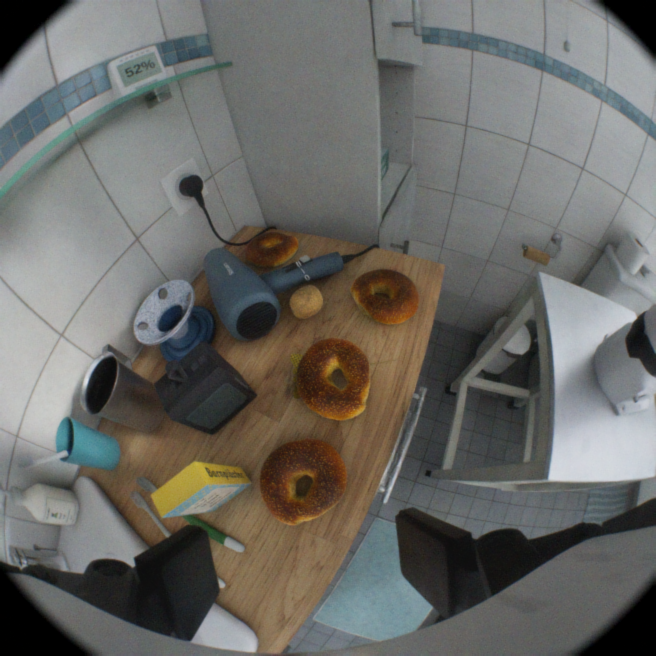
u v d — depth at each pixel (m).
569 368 0.311
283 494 0.221
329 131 0.353
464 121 0.514
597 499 0.562
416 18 0.156
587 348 0.321
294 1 0.149
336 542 0.203
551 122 0.363
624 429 0.213
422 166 0.705
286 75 0.278
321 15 0.170
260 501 0.236
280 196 0.523
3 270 0.108
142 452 0.270
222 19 0.177
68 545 0.124
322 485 0.221
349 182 0.429
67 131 0.087
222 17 0.173
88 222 0.223
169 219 0.362
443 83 0.444
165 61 0.187
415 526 0.056
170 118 0.268
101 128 0.172
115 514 0.194
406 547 0.059
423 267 0.410
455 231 0.852
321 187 0.463
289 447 0.247
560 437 0.254
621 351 0.235
